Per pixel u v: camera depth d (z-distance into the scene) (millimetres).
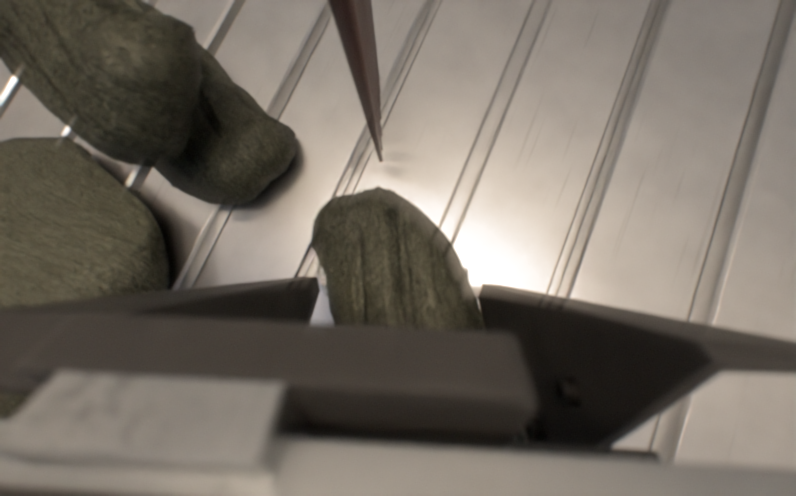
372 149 164
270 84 177
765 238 137
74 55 93
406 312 118
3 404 116
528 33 179
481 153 169
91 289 123
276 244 159
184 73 101
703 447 125
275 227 161
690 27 157
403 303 119
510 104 160
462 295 125
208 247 172
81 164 160
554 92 159
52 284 119
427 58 170
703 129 148
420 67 169
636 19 161
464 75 165
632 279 139
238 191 143
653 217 143
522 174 153
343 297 122
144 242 140
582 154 151
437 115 163
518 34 167
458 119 161
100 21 94
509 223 149
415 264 120
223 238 163
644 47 171
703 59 154
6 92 197
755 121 152
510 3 170
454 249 139
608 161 155
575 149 152
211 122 140
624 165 148
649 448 137
